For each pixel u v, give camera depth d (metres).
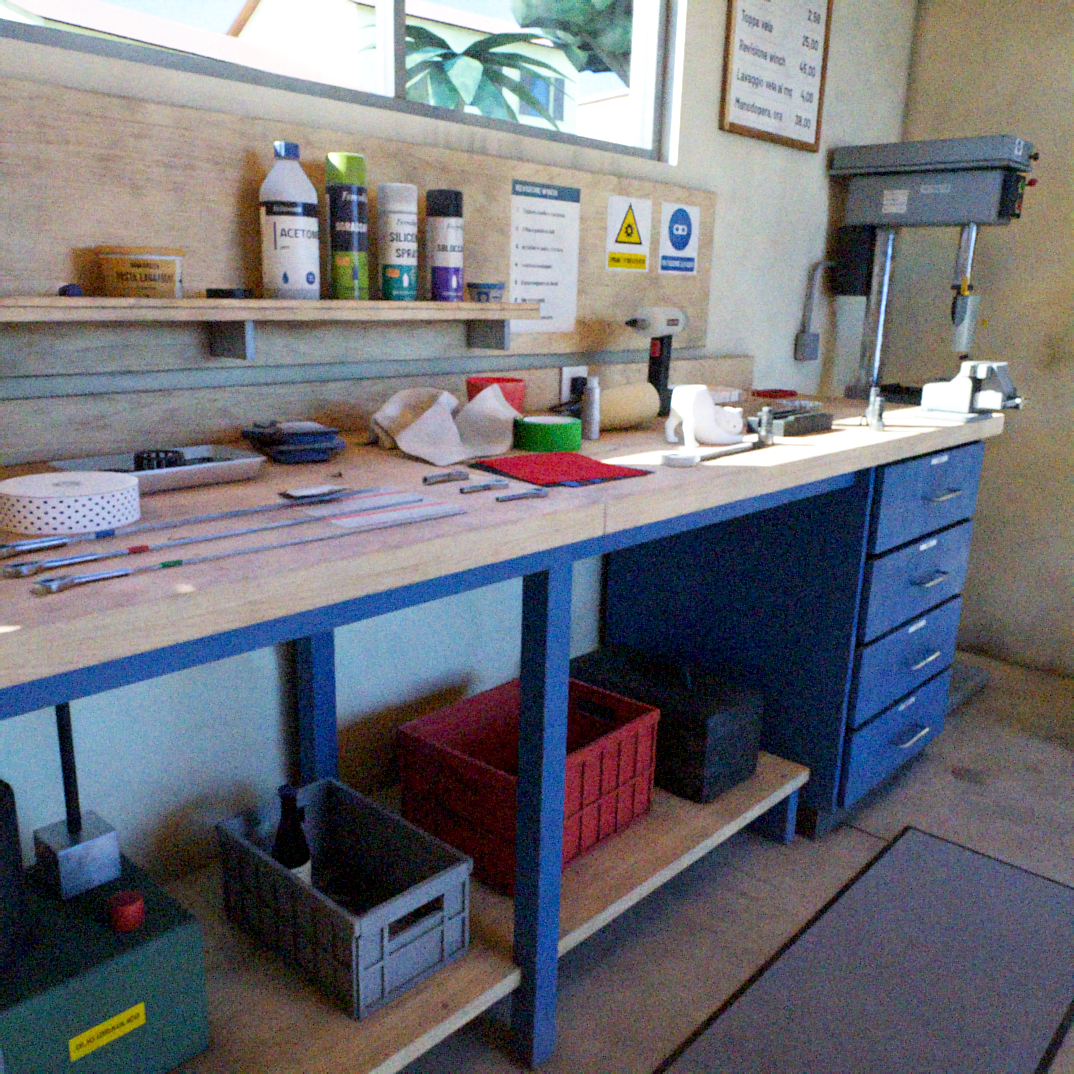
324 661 1.747
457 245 1.733
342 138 1.639
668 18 2.296
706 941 1.813
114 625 0.794
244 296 1.451
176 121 1.430
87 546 0.966
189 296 1.496
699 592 2.247
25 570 0.862
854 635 2.015
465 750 1.902
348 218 1.563
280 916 1.457
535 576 1.317
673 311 2.091
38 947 1.188
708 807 1.952
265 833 1.830
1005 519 3.179
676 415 1.713
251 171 1.531
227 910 1.571
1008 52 2.944
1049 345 3.005
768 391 2.615
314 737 1.765
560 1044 1.556
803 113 2.705
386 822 1.591
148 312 1.306
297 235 1.487
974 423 2.180
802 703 2.114
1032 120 2.932
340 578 0.955
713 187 2.478
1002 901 1.953
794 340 2.931
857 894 1.961
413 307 1.632
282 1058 1.291
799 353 2.929
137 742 1.602
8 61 1.278
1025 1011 1.652
